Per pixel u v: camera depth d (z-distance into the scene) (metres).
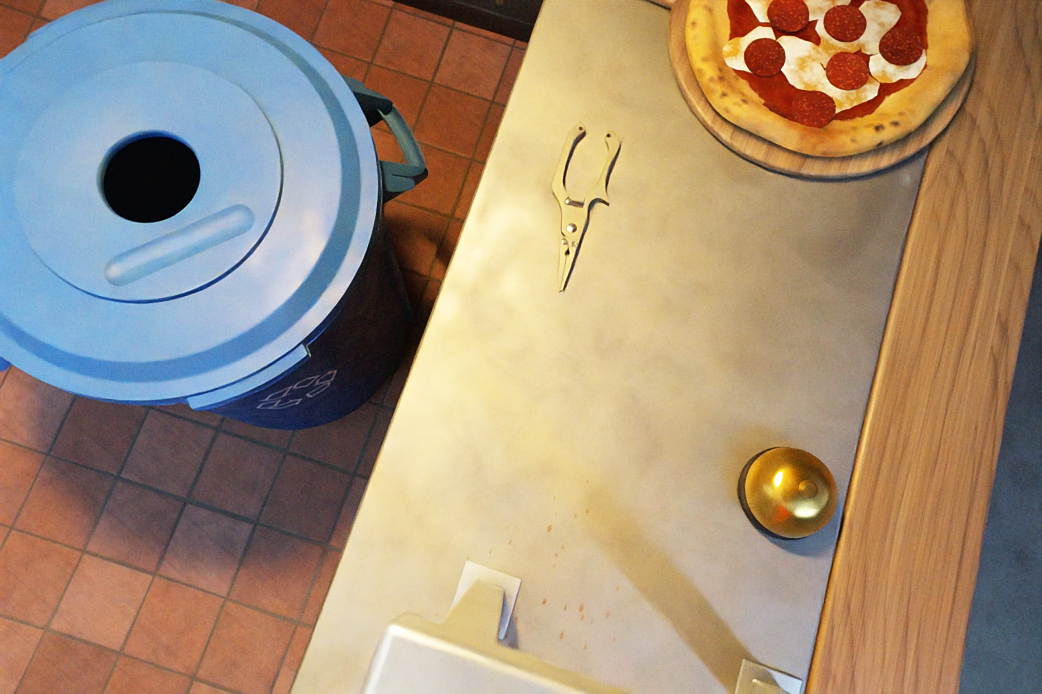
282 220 1.066
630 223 0.847
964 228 0.849
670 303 0.826
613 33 0.899
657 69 0.889
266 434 1.738
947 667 0.749
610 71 0.888
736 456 0.790
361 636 0.747
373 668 0.255
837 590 0.763
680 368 0.810
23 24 1.958
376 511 0.773
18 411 1.742
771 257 0.840
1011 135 0.875
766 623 0.755
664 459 0.789
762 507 0.742
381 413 1.752
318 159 1.087
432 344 0.813
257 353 1.051
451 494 0.778
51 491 1.704
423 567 0.762
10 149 1.083
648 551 0.768
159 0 1.168
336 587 0.757
